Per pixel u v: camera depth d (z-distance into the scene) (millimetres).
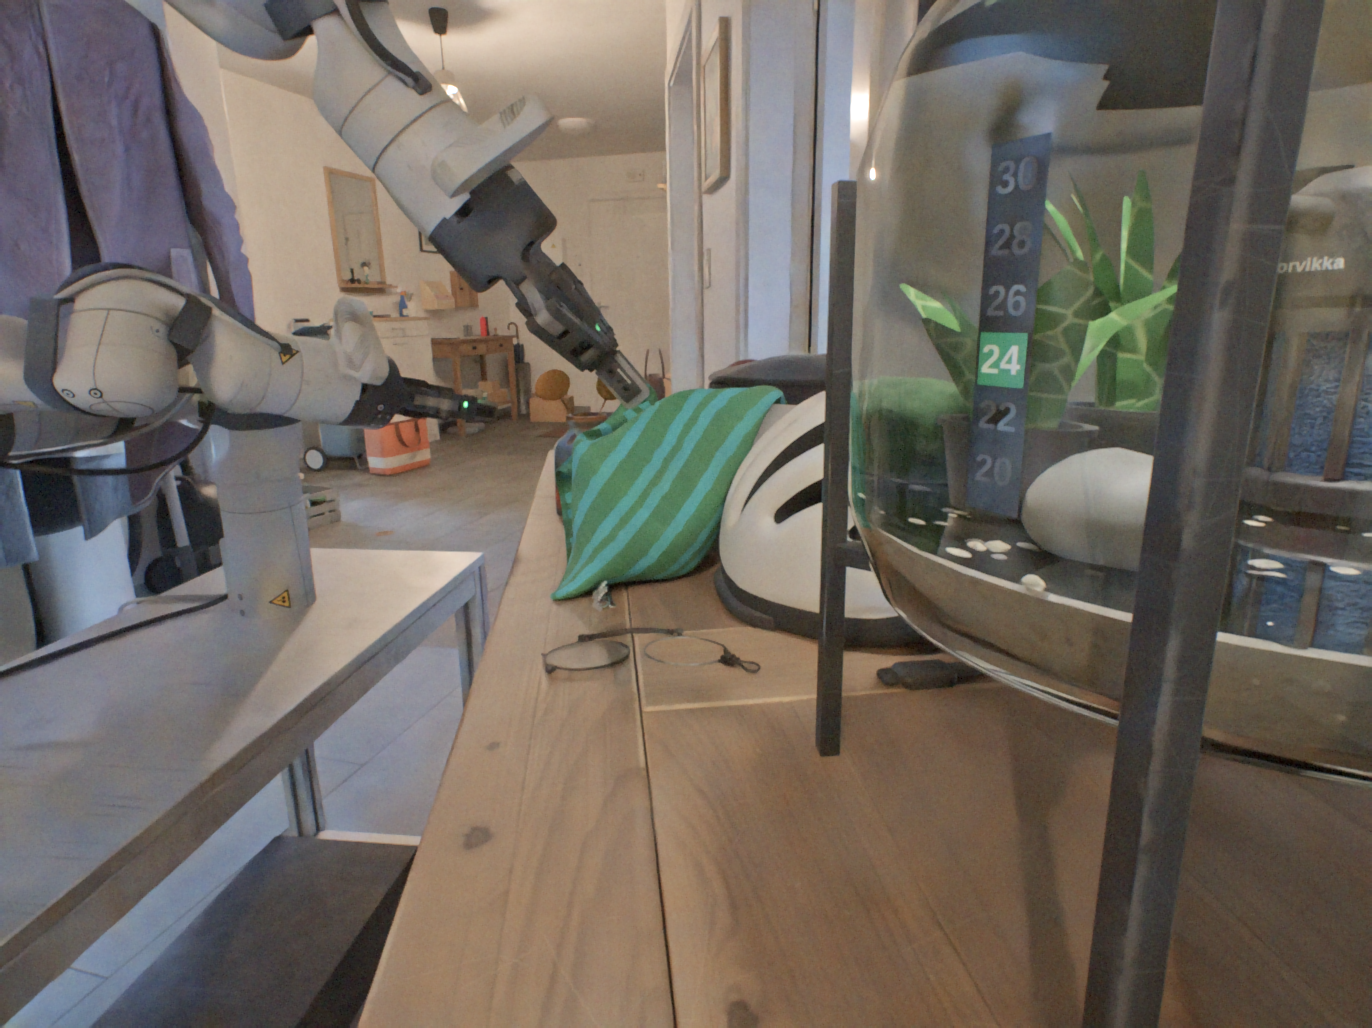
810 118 1884
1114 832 140
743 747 345
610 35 4032
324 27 438
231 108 4604
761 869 270
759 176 1879
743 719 368
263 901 1057
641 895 259
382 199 5903
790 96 1844
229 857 1510
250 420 899
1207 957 234
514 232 485
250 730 704
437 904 256
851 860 274
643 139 6510
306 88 4938
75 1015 1184
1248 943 239
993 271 159
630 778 322
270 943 988
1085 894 258
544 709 379
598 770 328
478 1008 218
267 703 751
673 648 444
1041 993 222
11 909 500
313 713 779
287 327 5082
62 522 2080
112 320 550
